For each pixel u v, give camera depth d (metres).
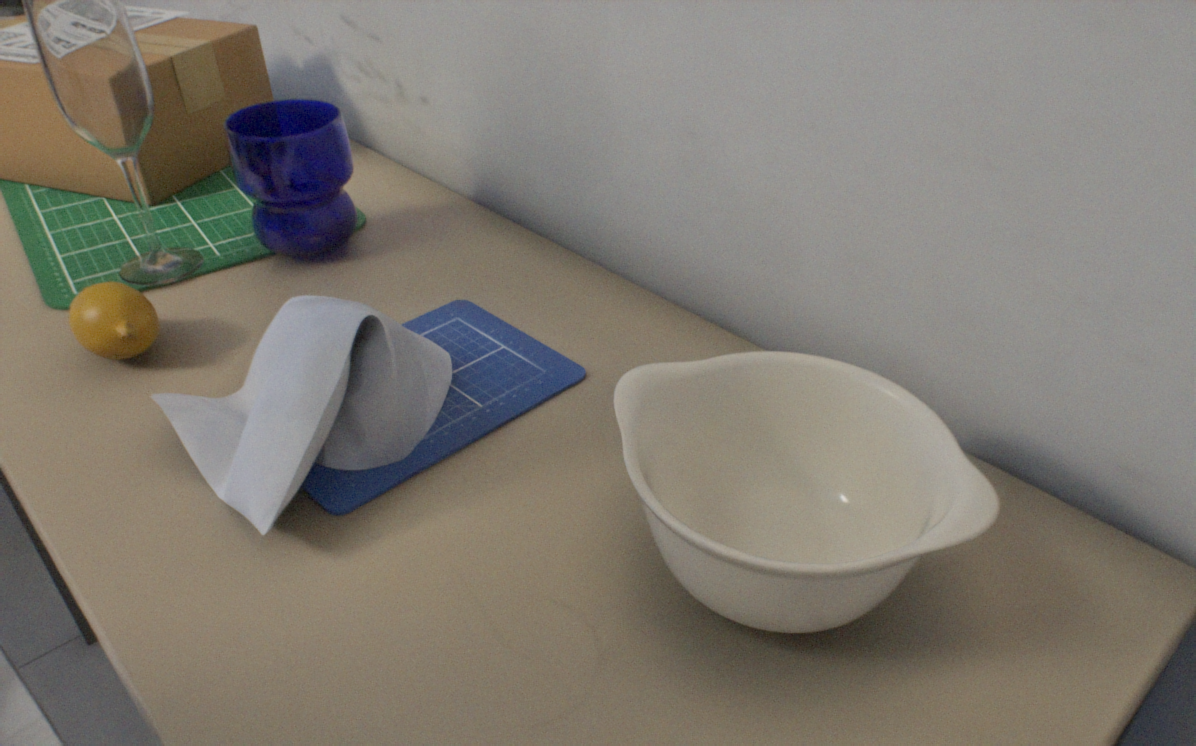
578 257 0.685
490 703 0.365
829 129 0.483
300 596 0.411
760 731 0.354
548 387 0.541
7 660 0.477
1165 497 0.428
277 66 0.970
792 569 0.326
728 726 0.356
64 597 1.292
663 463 0.423
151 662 0.382
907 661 0.381
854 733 0.354
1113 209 0.392
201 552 0.434
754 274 0.568
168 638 0.392
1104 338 0.418
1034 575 0.421
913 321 0.493
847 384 0.432
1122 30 0.361
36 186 0.792
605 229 0.662
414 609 0.405
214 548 0.436
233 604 0.408
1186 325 0.389
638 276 0.656
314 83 0.920
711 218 0.576
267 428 0.435
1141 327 0.404
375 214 0.750
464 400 0.530
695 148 0.562
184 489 0.471
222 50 0.793
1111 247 0.399
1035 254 0.426
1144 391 0.415
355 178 0.813
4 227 0.732
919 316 0.489
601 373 0.558
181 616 0.402
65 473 0.482
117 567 0.426
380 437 0.473
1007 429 0.477
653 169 0.598
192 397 0.505
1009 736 0.352
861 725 0.356
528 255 0.688
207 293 0.641
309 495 0.467
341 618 0.401
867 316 0.515
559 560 0.429
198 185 0.793
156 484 0.475
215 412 0.497
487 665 0.380
